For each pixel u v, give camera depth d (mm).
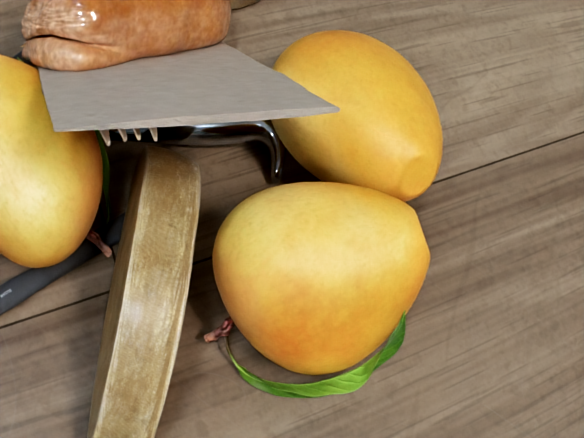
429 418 391
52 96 295
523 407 404
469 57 493
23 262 339
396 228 342
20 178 320
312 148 378
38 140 326
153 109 274
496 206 451
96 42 344
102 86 310
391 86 368
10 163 320
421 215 438
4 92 329
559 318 431
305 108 279
